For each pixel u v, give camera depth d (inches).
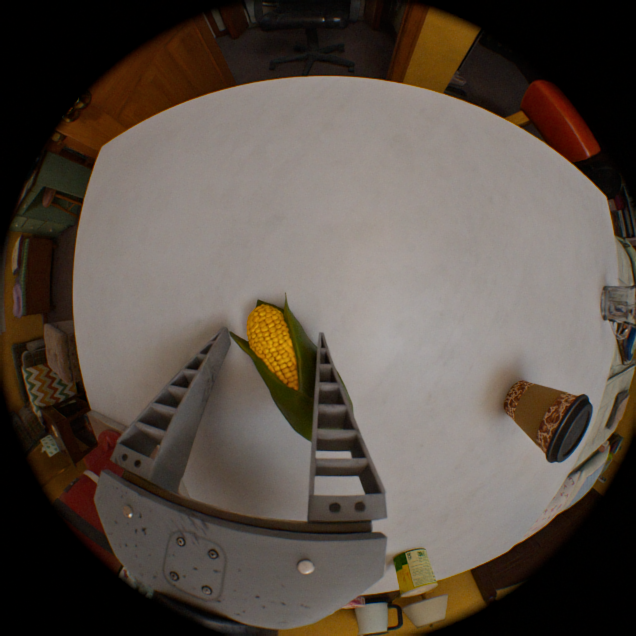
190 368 5.32
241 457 9.21
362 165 7.69
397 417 8.79
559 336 8.24
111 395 9.17
